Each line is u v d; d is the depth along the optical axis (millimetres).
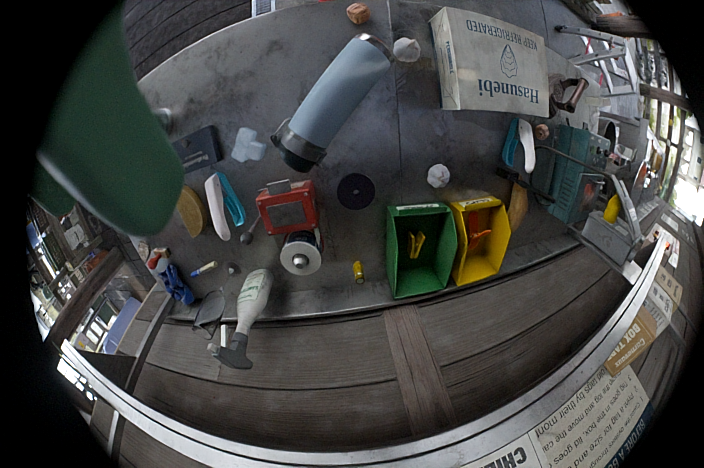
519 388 271
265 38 221
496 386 294
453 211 455
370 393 333
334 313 483
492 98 272
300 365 393
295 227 374
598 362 77
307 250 398
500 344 391
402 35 257
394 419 279
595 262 501
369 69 233
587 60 497
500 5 633
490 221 501
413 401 305
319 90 244
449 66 256
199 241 411
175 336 409
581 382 73
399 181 421
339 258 504
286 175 375
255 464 61
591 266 492
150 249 374
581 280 458
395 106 336
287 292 544
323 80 239
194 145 281
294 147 281
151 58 464
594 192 388
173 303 471
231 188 360
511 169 407
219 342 425
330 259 496
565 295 434
